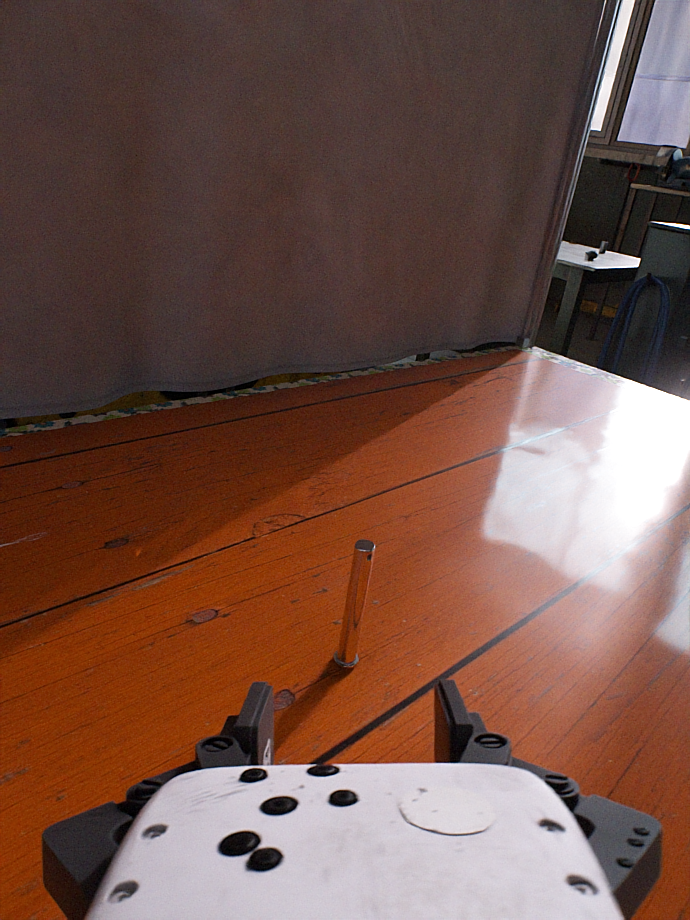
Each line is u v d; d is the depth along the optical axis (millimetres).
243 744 193
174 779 154
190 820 134
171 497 554
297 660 402
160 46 615
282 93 710
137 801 166
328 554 511
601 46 1018
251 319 800
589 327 5468
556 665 432
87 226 615
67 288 627
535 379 1033
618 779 355
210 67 640
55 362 650
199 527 519
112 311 678
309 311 867
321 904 105
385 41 764
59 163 577
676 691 425
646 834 154
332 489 608
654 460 792
